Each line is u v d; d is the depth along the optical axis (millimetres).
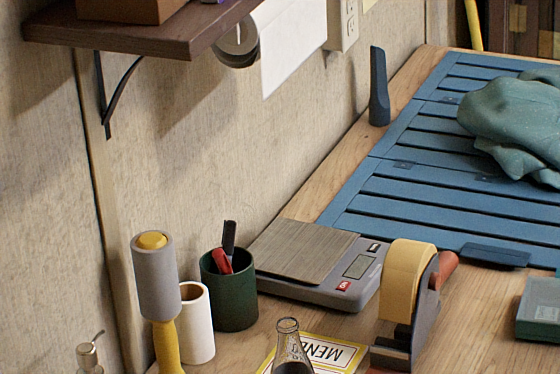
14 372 1307
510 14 3687
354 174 1979
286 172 1933
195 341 1558
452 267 1694
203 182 1666
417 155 2022
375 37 2223
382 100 2122
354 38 2007
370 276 1677
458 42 2753
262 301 1696
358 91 2183
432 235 1802
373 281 1671
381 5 2226
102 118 1386
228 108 1702
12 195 1256
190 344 1561
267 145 1847
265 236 1770
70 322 1401
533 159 1895
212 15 1196
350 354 1565
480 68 2311
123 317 1504
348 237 1753
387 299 1518
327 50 2013
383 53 2092
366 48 2187
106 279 1464
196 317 1541
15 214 1266
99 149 1391
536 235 1783
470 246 1755
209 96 1642
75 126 1348
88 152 1379
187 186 1624
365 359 1566
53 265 1350
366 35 2176
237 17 1227
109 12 1195
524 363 1534
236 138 1741
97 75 1367
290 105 1905
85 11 1205
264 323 1650
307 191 1956
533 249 1751
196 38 1152
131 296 1528
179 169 1595
